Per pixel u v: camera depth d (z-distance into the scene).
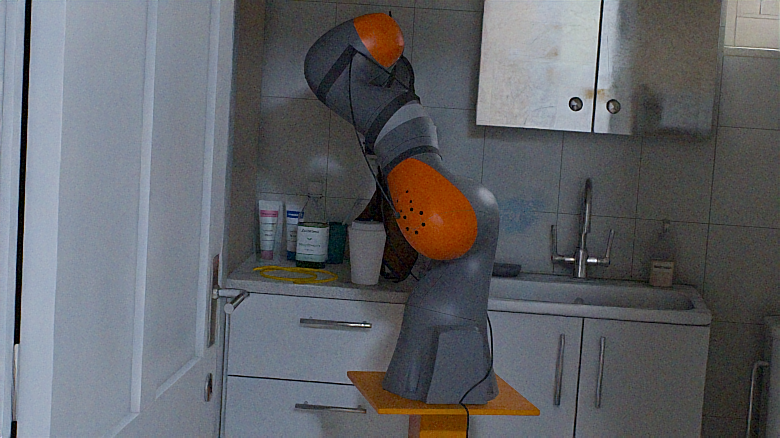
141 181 2.310
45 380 1.928
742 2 4.478
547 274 4.368
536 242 4.366
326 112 4.368
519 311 3.948
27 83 2.289
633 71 4.141
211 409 2.838
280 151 4.390
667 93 4.141
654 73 4.138
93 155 2.075
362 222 4.036
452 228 3.335
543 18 4.143
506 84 4.169
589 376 3.963
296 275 4.105
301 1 4.339
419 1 4.315
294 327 4.005
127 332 2.303
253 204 4.389
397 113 3.456
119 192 2.208
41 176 1.900
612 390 3.963
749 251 4.325
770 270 4.327
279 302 4.001
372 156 4.036
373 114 3.470
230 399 4.039
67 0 1.877
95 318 2.139
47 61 1.883
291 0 4.340
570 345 3.958
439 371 3.347
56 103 1.888
